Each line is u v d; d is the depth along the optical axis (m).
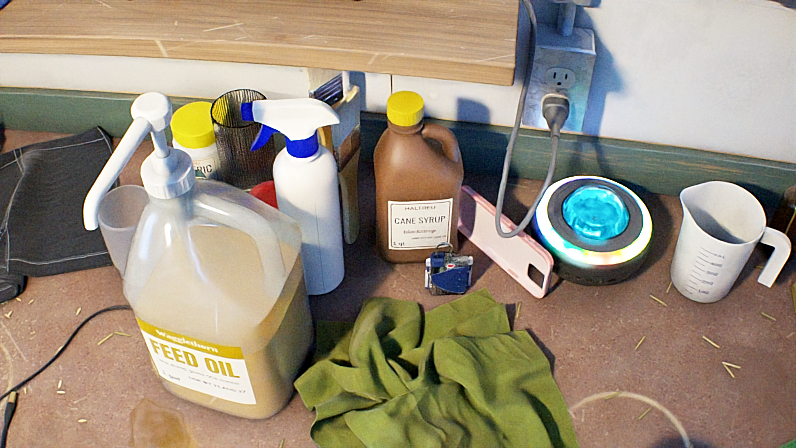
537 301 0.974
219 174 1.080
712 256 0.897
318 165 0.848
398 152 0.893
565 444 0.852
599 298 0.976
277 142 1.121
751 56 0.911
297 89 1.066
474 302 0.973
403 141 0.889
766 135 0.994
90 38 0.743
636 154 1.038
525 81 0.812
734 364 0.910
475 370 0.877
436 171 0.904
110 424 0.868
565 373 0.910
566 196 0.983
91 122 1.144
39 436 0.854
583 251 0.934
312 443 0.859
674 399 0.884
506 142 1.060
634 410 0.877
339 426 0.863
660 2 0.883
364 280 0.996
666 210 1.065
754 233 0.923
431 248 0.990
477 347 0.909
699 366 0.910
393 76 1.027
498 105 1.036
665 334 0.940
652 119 1.010
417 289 0.987
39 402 0.883
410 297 0.980
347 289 0.988
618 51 0.944
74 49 0.756
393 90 1.044
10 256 0.992
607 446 0.850
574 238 0.944
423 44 0.720
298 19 0.747
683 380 0.899
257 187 1.012
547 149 1.057
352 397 0.875
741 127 0.993
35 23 0.762
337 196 0.890
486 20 0.744
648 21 0.906
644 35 0.921
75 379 0.904
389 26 0.738
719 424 0.860
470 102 1.040
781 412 0.864
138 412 0.879
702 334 0.939
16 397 0.885
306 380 0.877
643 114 1.007
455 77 0.720
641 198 1.078
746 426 0.856
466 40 0.724
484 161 1.090
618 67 0.961
